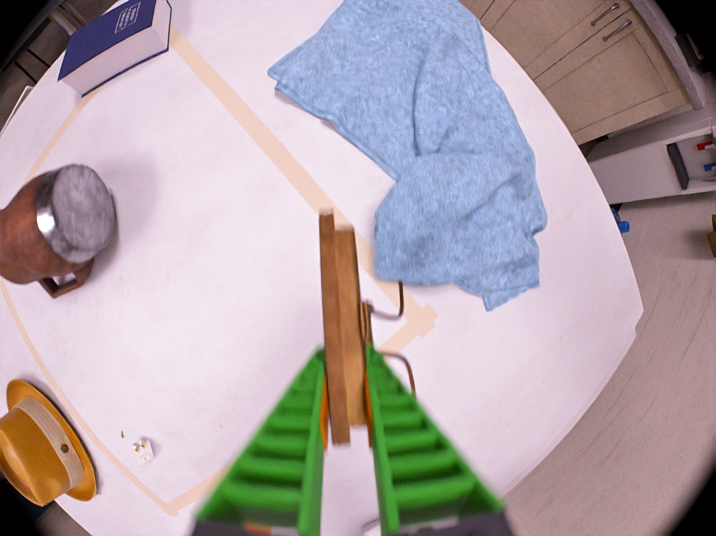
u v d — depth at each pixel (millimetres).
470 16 311
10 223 139
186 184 288
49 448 222
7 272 163
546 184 344
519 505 570
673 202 813
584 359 376
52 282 248
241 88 287
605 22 460
